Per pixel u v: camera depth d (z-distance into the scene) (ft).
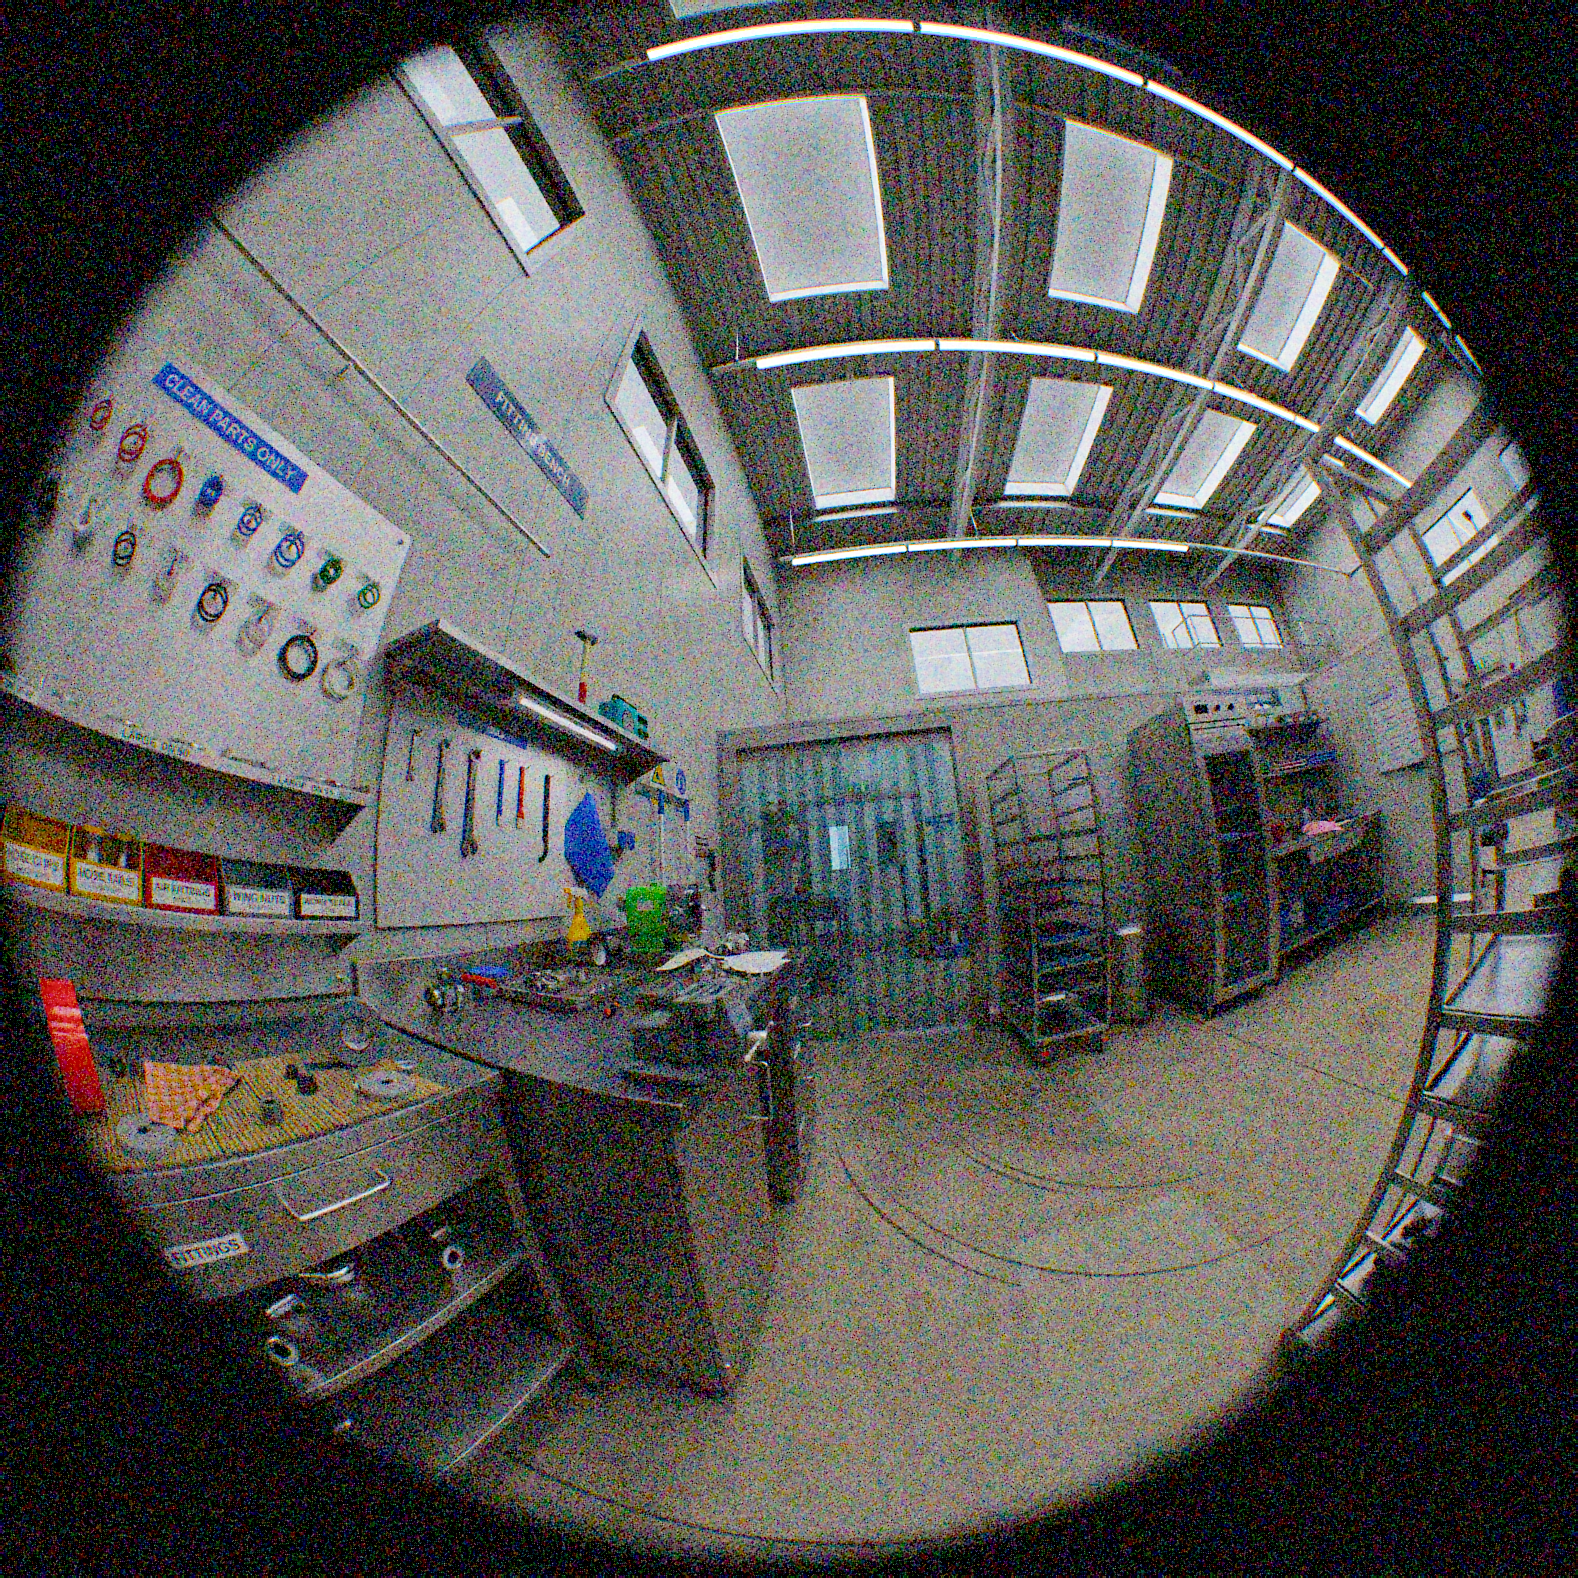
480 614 3.704
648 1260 1.367
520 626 4.325
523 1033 2.206
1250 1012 4.770
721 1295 1.408
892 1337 1.562
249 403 0.852
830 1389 1.081
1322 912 5.561
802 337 11.471
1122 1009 6.779
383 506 2.384
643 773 6.426
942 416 14.922
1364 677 5.311
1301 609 17.628
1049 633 21.312
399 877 2.591
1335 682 6.520
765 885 14.408
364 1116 0.878
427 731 3.026
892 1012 10.711
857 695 22.012
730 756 10.905
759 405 14.573
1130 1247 1.694
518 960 3.696
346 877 1.866
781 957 4.764
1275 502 12.181
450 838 3.179
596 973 3.941
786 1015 4.124
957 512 19.035
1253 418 9.572
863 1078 7.010
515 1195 1.397
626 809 6.413
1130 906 8.384
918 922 17.688
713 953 5.424
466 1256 1.024
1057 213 5.028
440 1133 1.164
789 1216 3.404
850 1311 1.934
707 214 6.542
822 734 10.598
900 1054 7.905
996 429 15.229
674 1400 0.919
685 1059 1.880
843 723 10.601
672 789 8.139
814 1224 3.240
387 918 2.402
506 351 3.375
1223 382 8.630
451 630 2.618
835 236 7.924
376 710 2.541
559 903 4.547
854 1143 4.881
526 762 4.303
